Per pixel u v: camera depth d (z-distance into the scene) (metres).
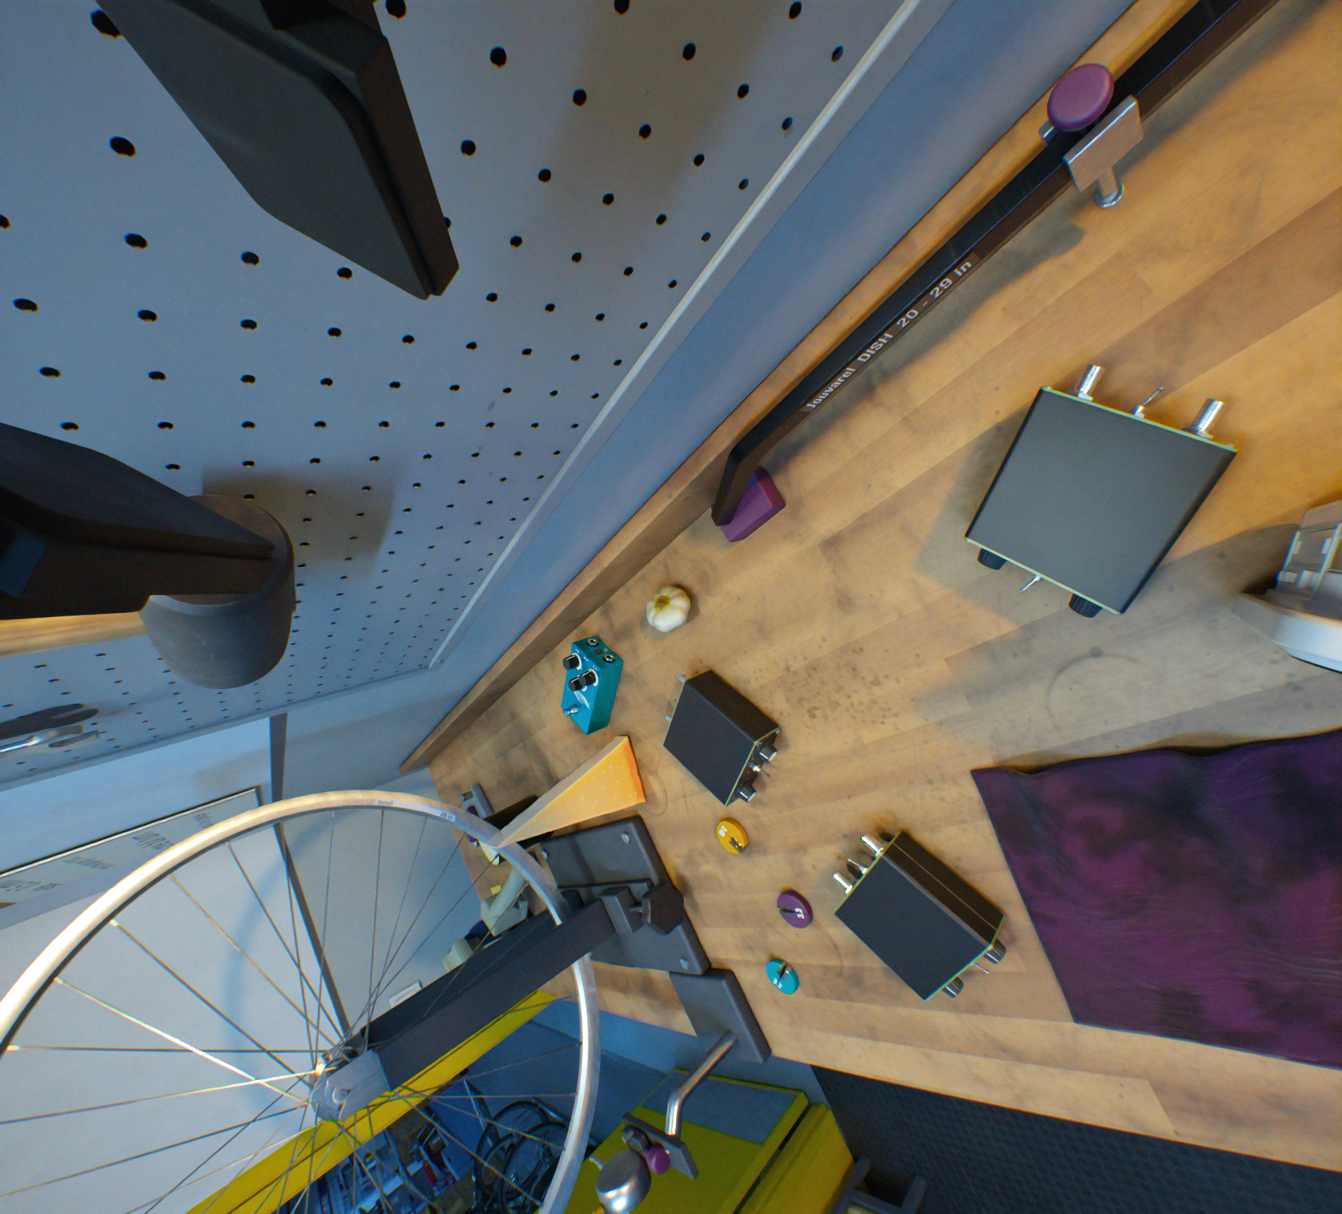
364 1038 0.579
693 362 0.327
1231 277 0.244
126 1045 1.009
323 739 0.750
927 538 0.383
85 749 0.382
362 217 0.062
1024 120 0.239
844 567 0.436
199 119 0.057
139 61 0.099
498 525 0.373
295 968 1.230
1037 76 0.225
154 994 1.069
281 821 0.606
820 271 0.296
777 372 0.366
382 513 0.295
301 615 0.356
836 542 0.437
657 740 0.655
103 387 0.156
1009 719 0.364
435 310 0.192
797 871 0.533
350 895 1.365
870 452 0.401
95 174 0.111
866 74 0.172
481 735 1.060
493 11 0.119
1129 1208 1.144
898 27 0.161
